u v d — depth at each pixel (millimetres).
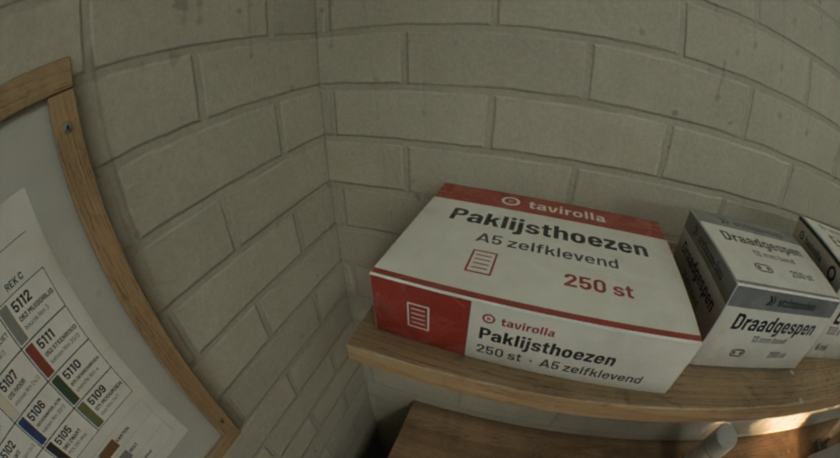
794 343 146
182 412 255
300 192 445
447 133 409
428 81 384
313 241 494
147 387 216
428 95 393
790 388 139
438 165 435
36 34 85
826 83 159
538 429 651
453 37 348
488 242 265
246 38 291
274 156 381
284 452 460
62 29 106
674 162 319
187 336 281
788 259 169
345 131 457
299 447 505
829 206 218
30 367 101
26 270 109
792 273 153
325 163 490
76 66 131
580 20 289
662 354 171
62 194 138
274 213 400
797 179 240
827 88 161
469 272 232
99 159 173
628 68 294
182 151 254
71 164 139
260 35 309
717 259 191
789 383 144
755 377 167
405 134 429
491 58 346
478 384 219
